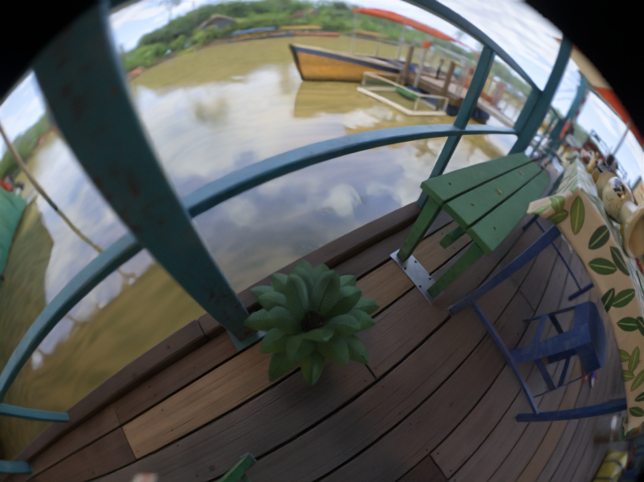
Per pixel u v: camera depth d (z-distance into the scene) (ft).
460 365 2.618
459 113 1.727
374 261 3.131
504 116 8.906
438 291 2.756
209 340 2.733
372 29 68.696
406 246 2.871
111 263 1.071
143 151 0.534
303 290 1.807
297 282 1.649
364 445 2.268
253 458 2.169
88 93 0.217
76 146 0.327
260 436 2.290
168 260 1.037
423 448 2.226
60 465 1.629
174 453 2.127
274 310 1.757
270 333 1.882
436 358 2.644
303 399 2.463
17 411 0.908
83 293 1.036
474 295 2.306
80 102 0.220
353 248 3.024
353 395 2.487
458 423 2.359
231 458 2.171
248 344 2.647
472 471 2.041
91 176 0.453
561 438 1.976
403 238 3.308
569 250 3.710
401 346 2.693
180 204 0.838
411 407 2.425
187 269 1.184
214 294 1.552
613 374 2.241
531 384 2.446
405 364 2.619
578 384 2.336
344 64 9.086
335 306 2.132
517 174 2.190
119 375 2.272
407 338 2.731
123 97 0.322
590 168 1.066
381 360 2.629
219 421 2.329
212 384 2.478
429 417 2.369
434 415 2.376
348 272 3.054
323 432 2.326
